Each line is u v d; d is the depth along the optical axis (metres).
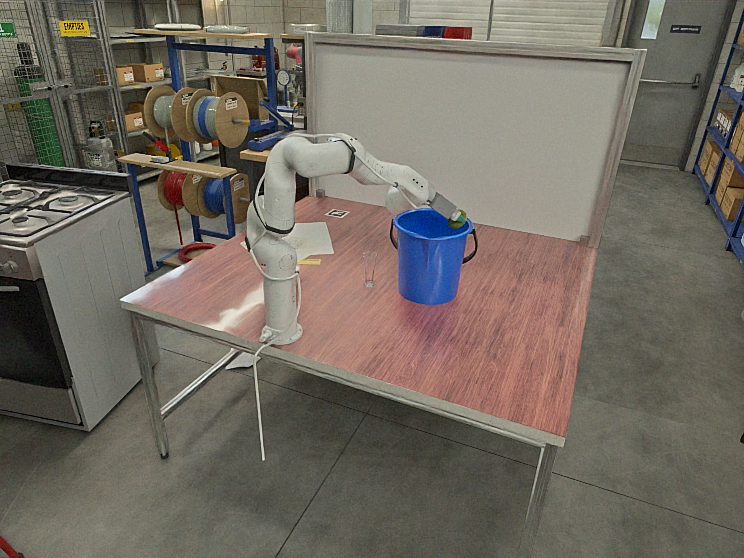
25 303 1.888
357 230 2.389
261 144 2.970
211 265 2.028
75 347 2.065
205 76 5.653
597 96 2.080
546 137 2.222
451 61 2.256
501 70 2.187
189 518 1.879
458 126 2.358
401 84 2.387
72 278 2.001
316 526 1.865
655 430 2.347
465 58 2.227
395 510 1.934
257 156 2.940
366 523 1.882
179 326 1.718
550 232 2.383
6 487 1.974
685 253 4.117
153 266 3.647
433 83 2.326
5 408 2.192
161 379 2.563
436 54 2.269
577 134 2.167
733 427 2.379
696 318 3.232
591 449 2.233
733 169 4.650
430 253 1.697
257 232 1.521
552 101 2.155
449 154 2.429
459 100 2.309
